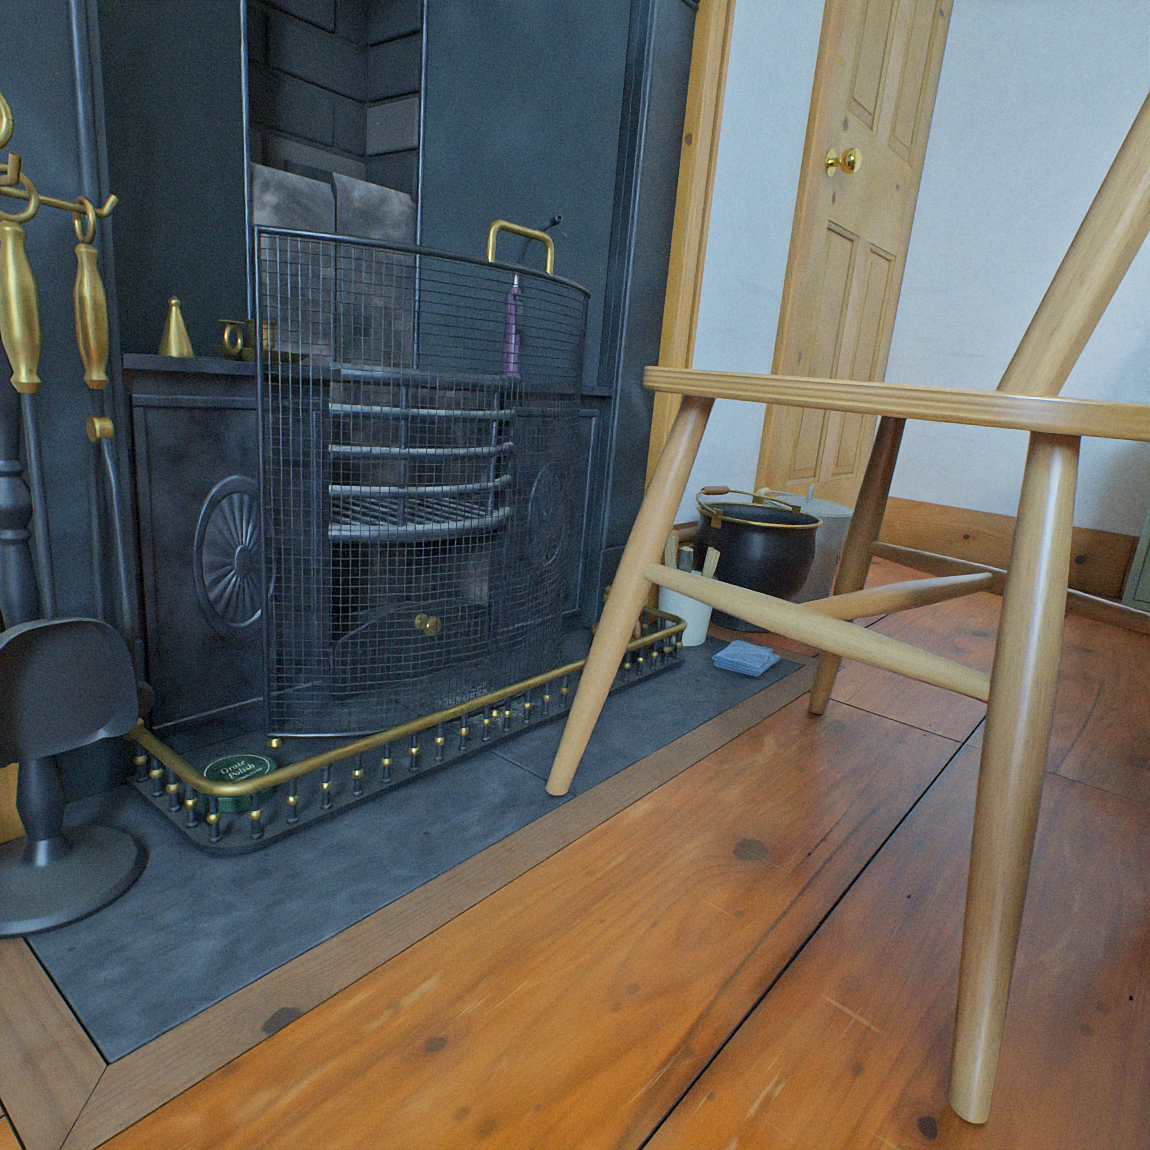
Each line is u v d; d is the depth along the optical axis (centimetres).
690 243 126.3
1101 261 41.1
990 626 161.5
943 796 89.3
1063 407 43.2
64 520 67.8
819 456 203.5
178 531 78.0
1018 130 196.9
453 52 108.9
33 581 56.0
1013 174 199.0
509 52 110.5
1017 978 61.6
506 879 67.9
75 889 59.8
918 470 224.4
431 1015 53.2
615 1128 46.4
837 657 103.4
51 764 59.7
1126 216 39.9
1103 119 185.8
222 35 85.3
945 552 222.3
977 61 200.3
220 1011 51.9
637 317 124.9
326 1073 48.2
